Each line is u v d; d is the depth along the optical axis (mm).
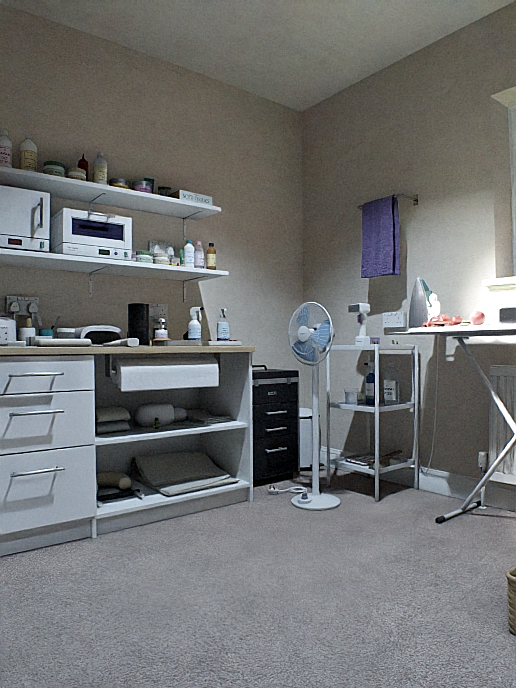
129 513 2166
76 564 1780
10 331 2097
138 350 2133
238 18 2461
